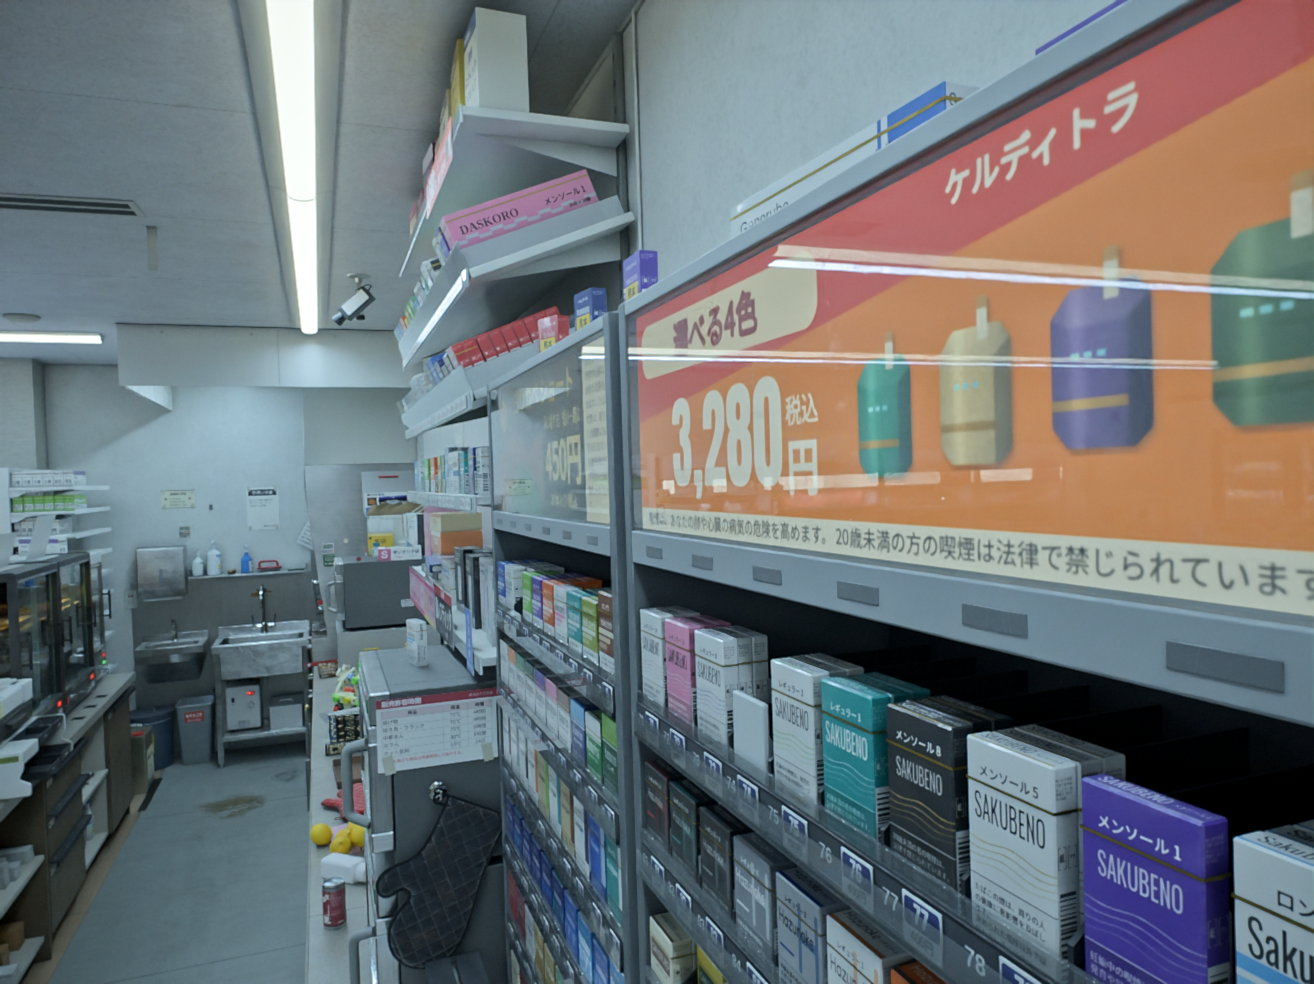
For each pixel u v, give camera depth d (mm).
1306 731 542
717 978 746
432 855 1546
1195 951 306
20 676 3466
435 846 1548
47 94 1892
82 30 1635
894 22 915
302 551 6352
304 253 3083
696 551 691
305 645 5943
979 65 802
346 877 2321
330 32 1648
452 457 1866
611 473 885
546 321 1385
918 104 567
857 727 496
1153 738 633
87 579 4563
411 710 1565
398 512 4943
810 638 904
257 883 4090
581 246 1672
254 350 4701
